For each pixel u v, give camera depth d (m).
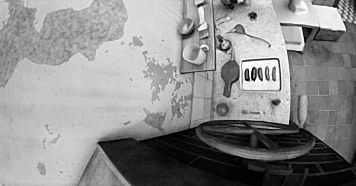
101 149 0.271
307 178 0.112
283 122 0.580
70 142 0.243
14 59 0.102
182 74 0.659
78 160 0.251
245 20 0.799
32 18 0.123
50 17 0.174
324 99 0.750
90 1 0.265
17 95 0.119
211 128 0.290
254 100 0.737
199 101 0.781
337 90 0.586
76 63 0.267
